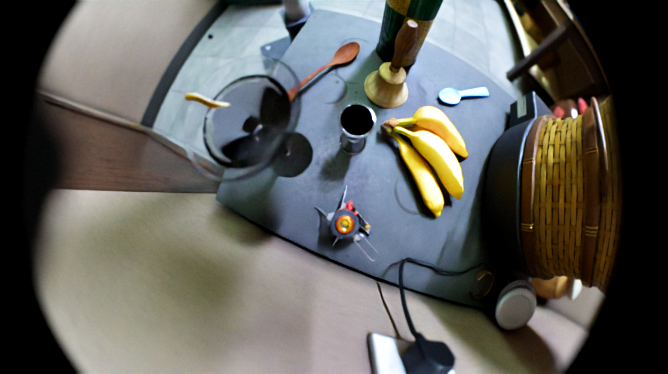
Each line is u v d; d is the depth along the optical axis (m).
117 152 0.284
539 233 0.133
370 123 0.219
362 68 0.306
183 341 0.066
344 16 0.315
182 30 0.774
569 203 0.081
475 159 0.277
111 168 0.189
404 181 0.292
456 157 0.282
